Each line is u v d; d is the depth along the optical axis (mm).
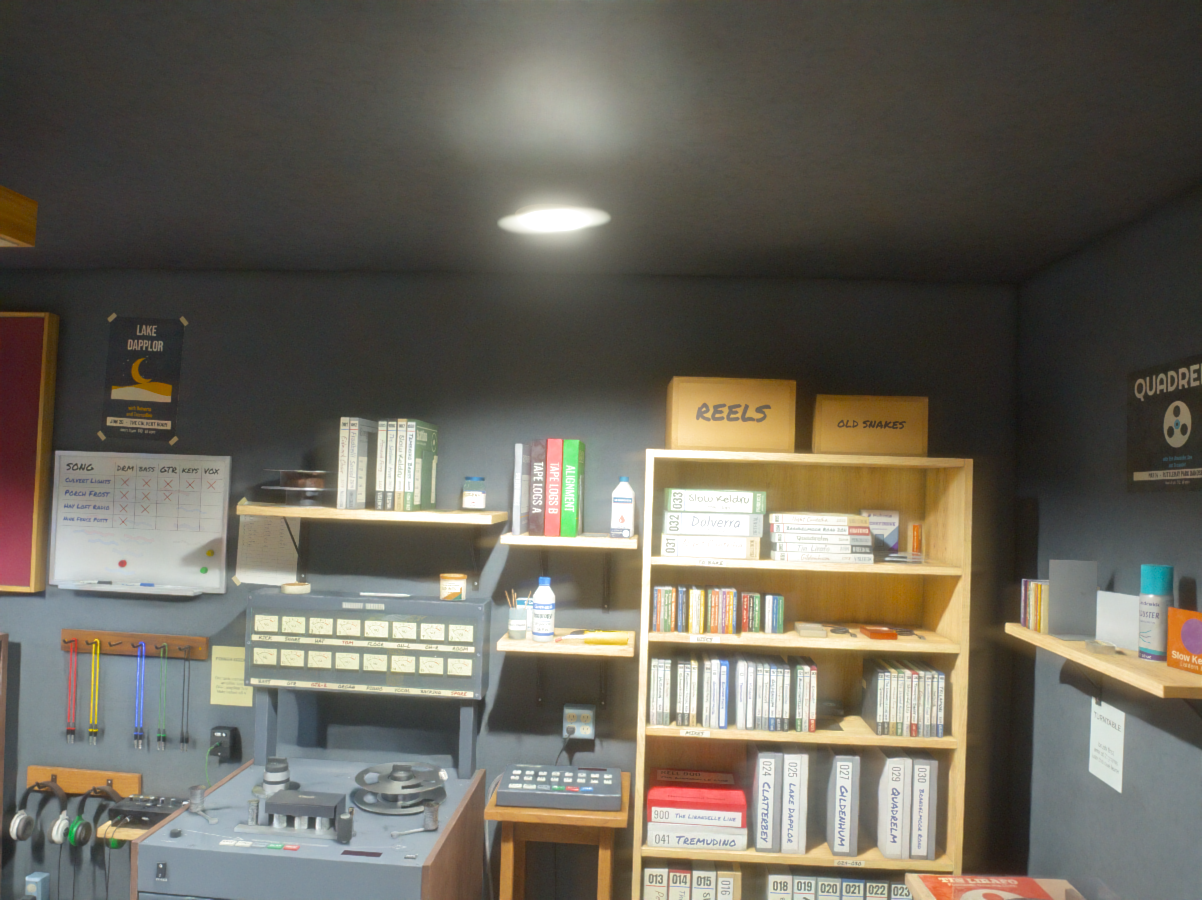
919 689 2442
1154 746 1955
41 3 1270
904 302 2833
